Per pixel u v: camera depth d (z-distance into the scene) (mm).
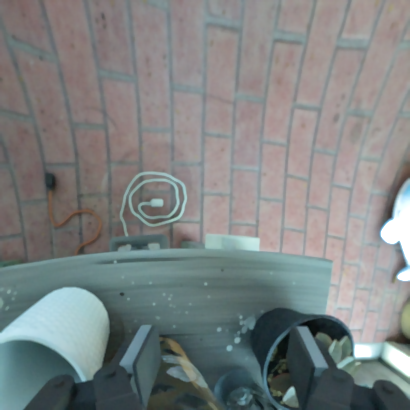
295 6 648
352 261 1058
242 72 673
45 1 580
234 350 279
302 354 108
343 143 805
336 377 86
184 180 809
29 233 796
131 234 879
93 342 166
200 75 661
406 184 837
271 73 686
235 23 637
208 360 280
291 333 126
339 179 867
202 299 247
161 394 146
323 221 950
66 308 164
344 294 1137
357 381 1155
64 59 611
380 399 78
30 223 779
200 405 138
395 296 1187
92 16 594
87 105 650
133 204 825
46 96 631
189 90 672
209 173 808
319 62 698
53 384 90
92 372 147
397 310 1231
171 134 722
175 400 139
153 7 603
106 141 699
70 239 842
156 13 606
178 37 625
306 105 737
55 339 127
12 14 581
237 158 790
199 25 625
